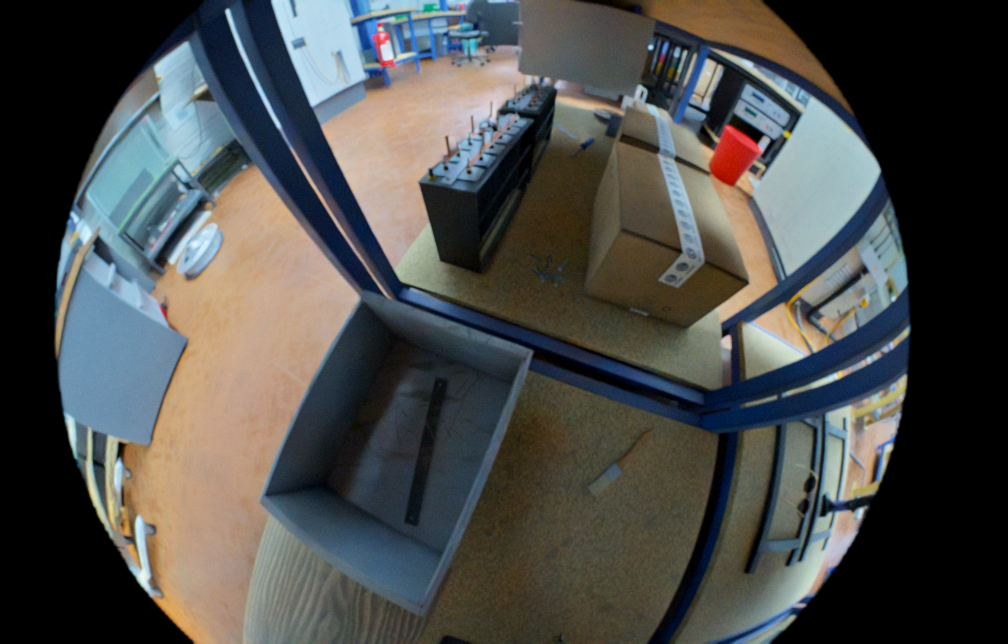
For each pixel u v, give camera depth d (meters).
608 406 0.457
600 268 0.467
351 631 0.255
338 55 1.293
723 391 0.407
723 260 0.342
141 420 0.475
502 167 0.528
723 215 0.399
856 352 0.107
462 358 0.465
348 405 0.431
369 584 0.208
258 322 0.772
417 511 0.382
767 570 0.206
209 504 0.466
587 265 0.591
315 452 0.361
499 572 0.333
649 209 0.393
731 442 0.429
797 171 0.554
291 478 0.308
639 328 0.526
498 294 0.577
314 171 0.279
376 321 0.444
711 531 0.347
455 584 0.324
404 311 0.372
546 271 0.590
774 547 0.225
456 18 3.087
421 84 1.970
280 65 0.142
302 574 0.307
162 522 0.359
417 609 0.195
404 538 0.351
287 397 0.649
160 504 0.400
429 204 0.451
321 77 1.326
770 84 0.551
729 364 0.633
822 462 0.282
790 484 0.303
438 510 0.385
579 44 0.615
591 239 0.618
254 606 0.234
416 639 0.260
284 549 0.329
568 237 0.649
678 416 0.454
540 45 0.673
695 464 0.386
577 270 0.600
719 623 0.176
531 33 0.634
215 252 0.980
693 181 0.451
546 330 0.536
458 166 0.414
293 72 0.162
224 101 0.118
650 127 0.589
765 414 0.272
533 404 0.468
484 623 0.283
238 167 1.505
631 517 0.359
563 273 0.597
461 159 0.431
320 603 0.280
